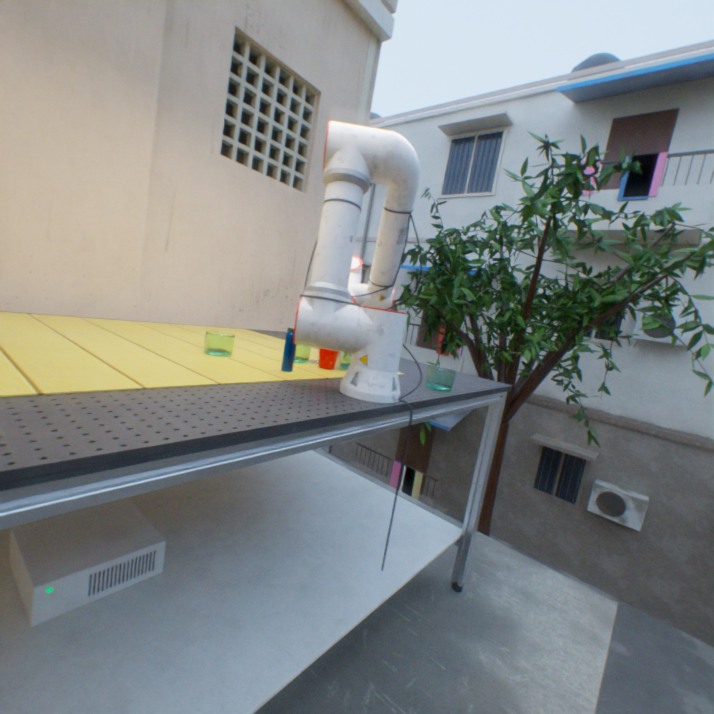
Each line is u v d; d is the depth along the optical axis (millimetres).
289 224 2329
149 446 462
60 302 1486
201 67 1769
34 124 1326
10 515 380
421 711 1108
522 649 1387
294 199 2319
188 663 881
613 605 1709
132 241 1632
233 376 881
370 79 2583
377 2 2383
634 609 6421
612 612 1663
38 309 1440
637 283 3936
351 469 2676
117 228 1580
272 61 2065
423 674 1224
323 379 1034
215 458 563
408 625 1408
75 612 961
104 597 1019
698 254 3355
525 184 3100
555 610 1616
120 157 1536
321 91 2303
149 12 1508
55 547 1026
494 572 1801
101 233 1541
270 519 1497
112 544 1073
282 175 3067
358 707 1090
